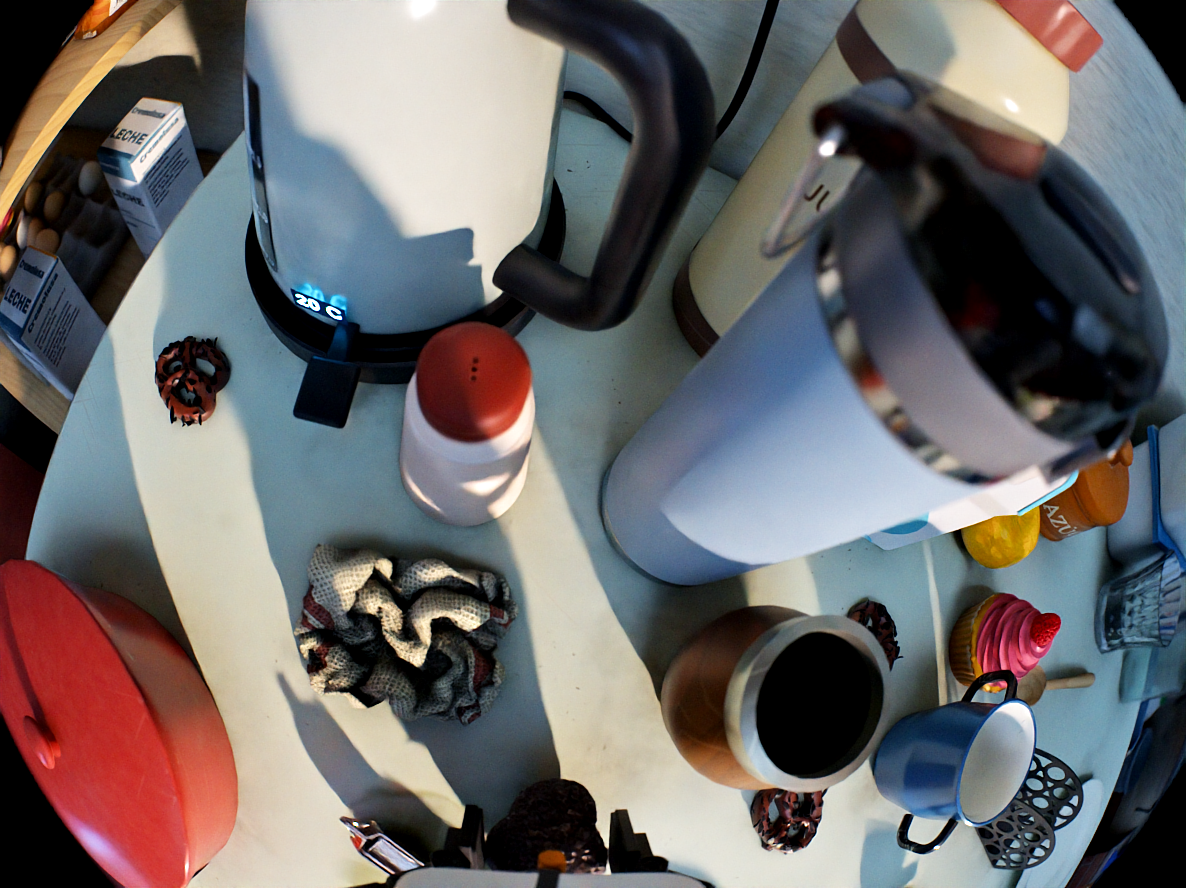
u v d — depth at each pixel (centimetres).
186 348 26.9
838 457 13.4
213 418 27.1
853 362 11.7
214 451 26.7
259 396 28.2
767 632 21.6
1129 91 17.7
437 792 24.5
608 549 30.3
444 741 25.4
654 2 30.2
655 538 24.6
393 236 21.6
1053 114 13.4
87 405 24.9
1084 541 39.9
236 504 26.3
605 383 33.0
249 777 22.0
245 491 26.6
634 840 20.1
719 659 22.4
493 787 25.2
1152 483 35.6
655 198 17.6
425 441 21.5
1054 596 37.1
